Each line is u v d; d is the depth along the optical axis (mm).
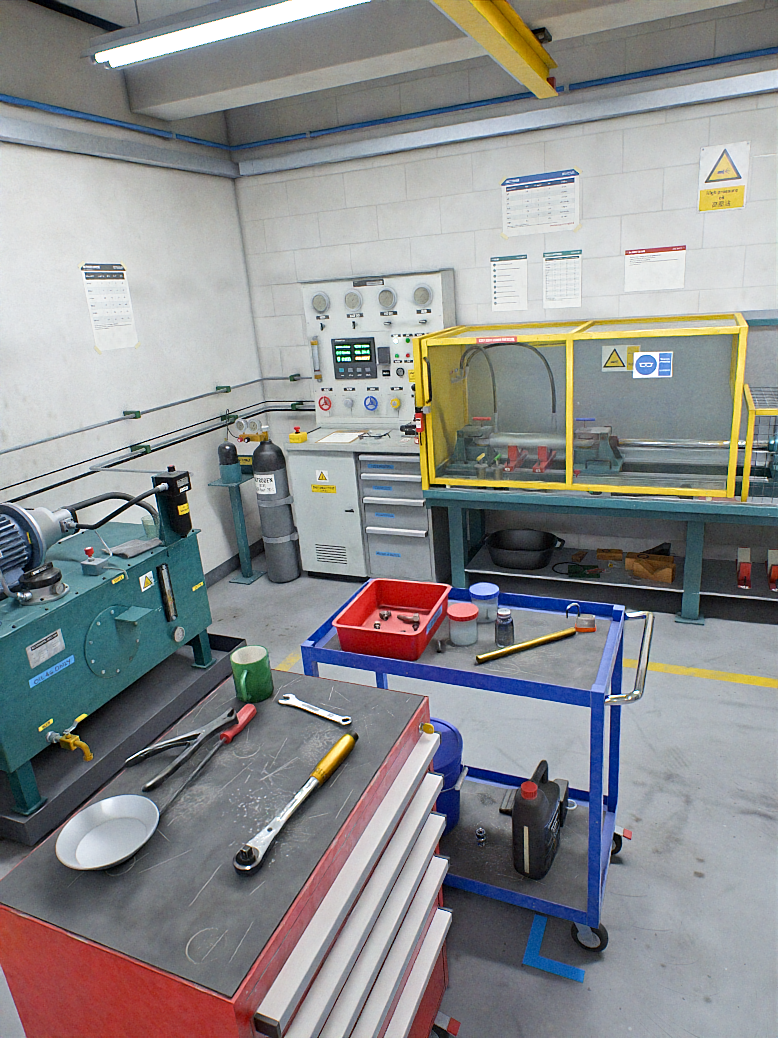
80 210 3336
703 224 3472
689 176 3429
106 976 941
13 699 2395
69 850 1059
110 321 3545
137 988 918
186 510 2995
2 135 2870
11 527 2683
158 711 2895
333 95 3980
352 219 4175
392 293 3943
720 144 3337
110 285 3531
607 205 3613
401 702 1406
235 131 4285
